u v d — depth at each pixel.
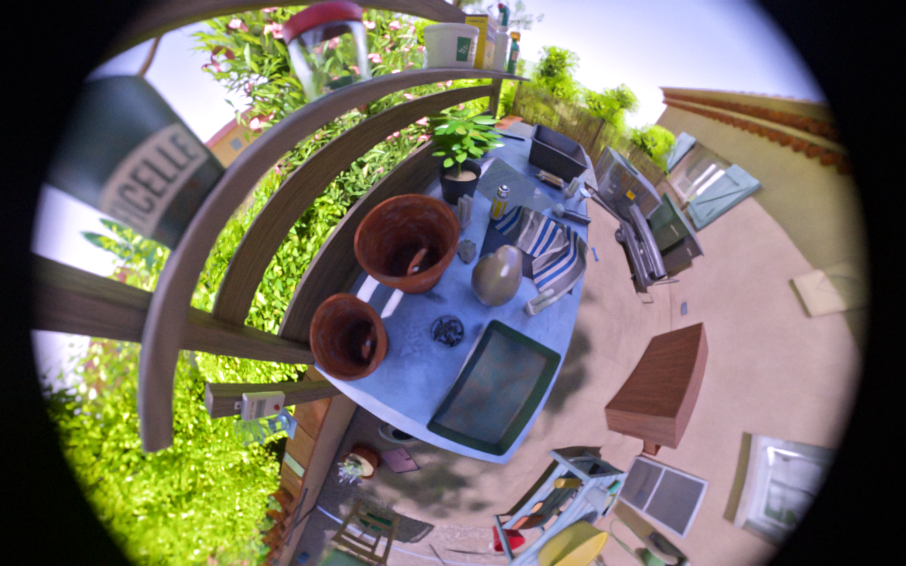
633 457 0.616
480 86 0.384
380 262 0.359
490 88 0.443
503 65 0.226
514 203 0.499
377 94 0.077
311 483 0.446
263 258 0.167
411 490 0.746
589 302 1.288
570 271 0.429
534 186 0.538
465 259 0.421
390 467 0.831
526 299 0.407
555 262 0.421
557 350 0.369
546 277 0.423
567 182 0.567
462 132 0.247
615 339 1.175
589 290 1.324
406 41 0.343
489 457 0.283
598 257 1.444
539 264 0.397
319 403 0.576
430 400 0.333
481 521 0.578
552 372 0.310
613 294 1.320
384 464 0.838
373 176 1.042
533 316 0.395
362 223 0.293
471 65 0.146
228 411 0.085
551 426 0.962
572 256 0.447
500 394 0.336
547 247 0.428
